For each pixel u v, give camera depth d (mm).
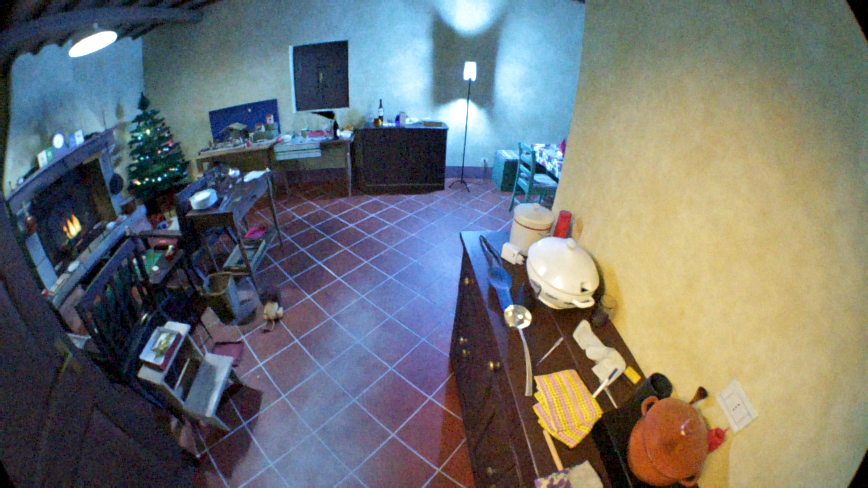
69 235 1569
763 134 290
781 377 231
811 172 182
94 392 459
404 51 3253
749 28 221
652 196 681
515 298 963
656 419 393
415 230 3043
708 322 475
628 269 800
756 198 339
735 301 399
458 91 3624
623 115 757
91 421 390
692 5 351
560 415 585
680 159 558
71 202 1577
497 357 859
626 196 798
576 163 1074
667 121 578
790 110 200
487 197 3818
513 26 3135
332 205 3465
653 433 372
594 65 846
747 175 356
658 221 664
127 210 2269
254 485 962
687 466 290
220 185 2054
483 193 3922
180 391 1138
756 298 340
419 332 1945
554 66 3471
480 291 991
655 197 669
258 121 3452
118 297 1011
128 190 2613
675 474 291
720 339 429
